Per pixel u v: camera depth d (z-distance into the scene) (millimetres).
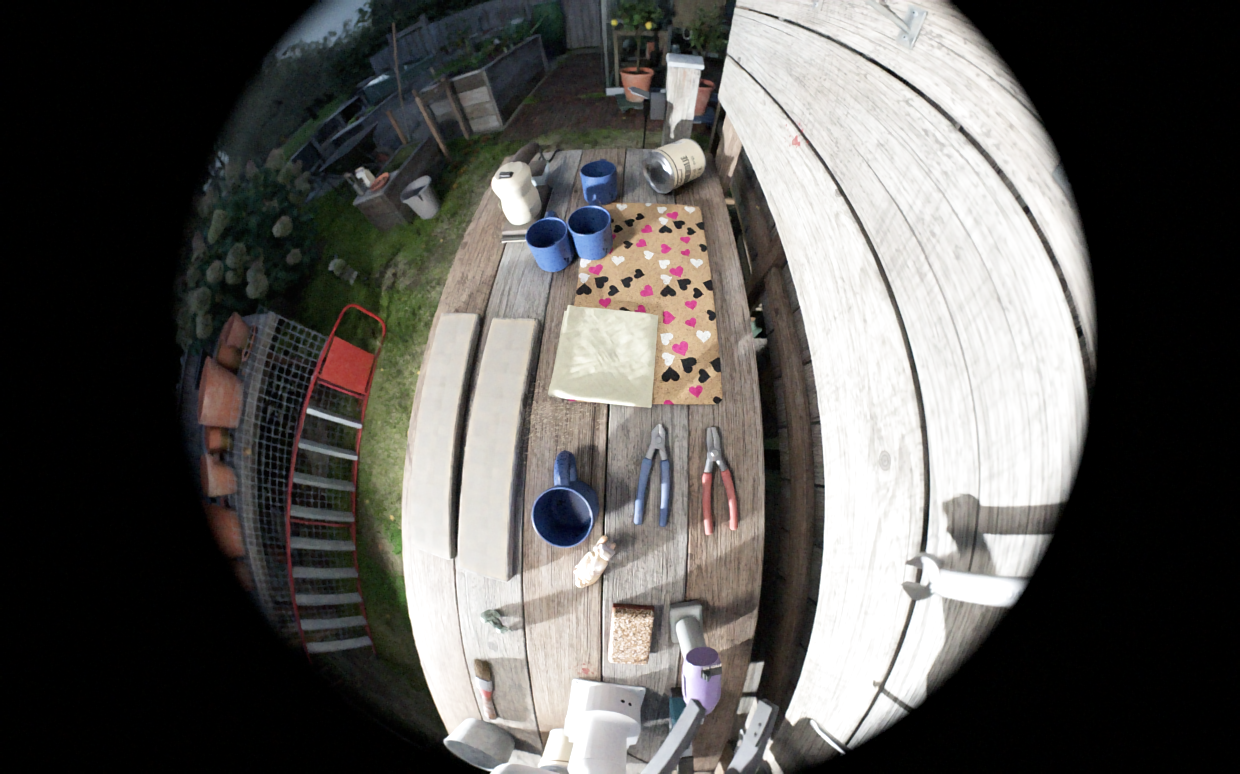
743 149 914
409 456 389
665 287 510
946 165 82
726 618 293
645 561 340
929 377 120
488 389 418
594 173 582
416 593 284
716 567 332
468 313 474
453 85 1703
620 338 467
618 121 2223
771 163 335
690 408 430
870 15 69
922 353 127
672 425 421
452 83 1678
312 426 1102
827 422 233
